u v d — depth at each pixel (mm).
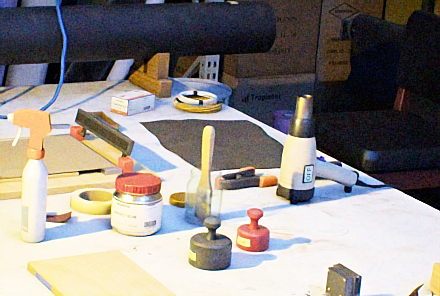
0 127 3300
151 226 2618
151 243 2586
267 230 2601
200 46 3780
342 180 2977
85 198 2797
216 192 2933
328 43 5580
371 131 3881
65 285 2307
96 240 2578
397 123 3999
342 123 3937
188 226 2700
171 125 3443
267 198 2921
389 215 2875
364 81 5077
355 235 2730
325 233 2727
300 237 2691
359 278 2322
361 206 2920
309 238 2689
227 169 3103
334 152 3827
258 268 2503
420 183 3807
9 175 2832
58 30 3525
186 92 3668
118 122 3436
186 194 2857
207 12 3784
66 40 3508
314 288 2427
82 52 3587
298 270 2509
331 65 5622
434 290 2434
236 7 3848
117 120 3455
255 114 5448
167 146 3252
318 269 2523
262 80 5420
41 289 2319
